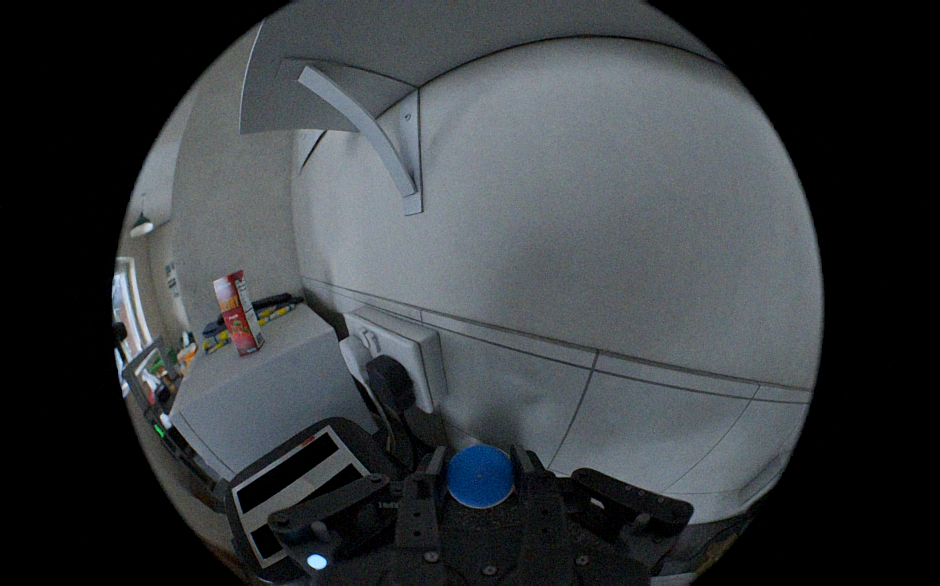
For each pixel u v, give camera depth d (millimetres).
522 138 92
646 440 95
